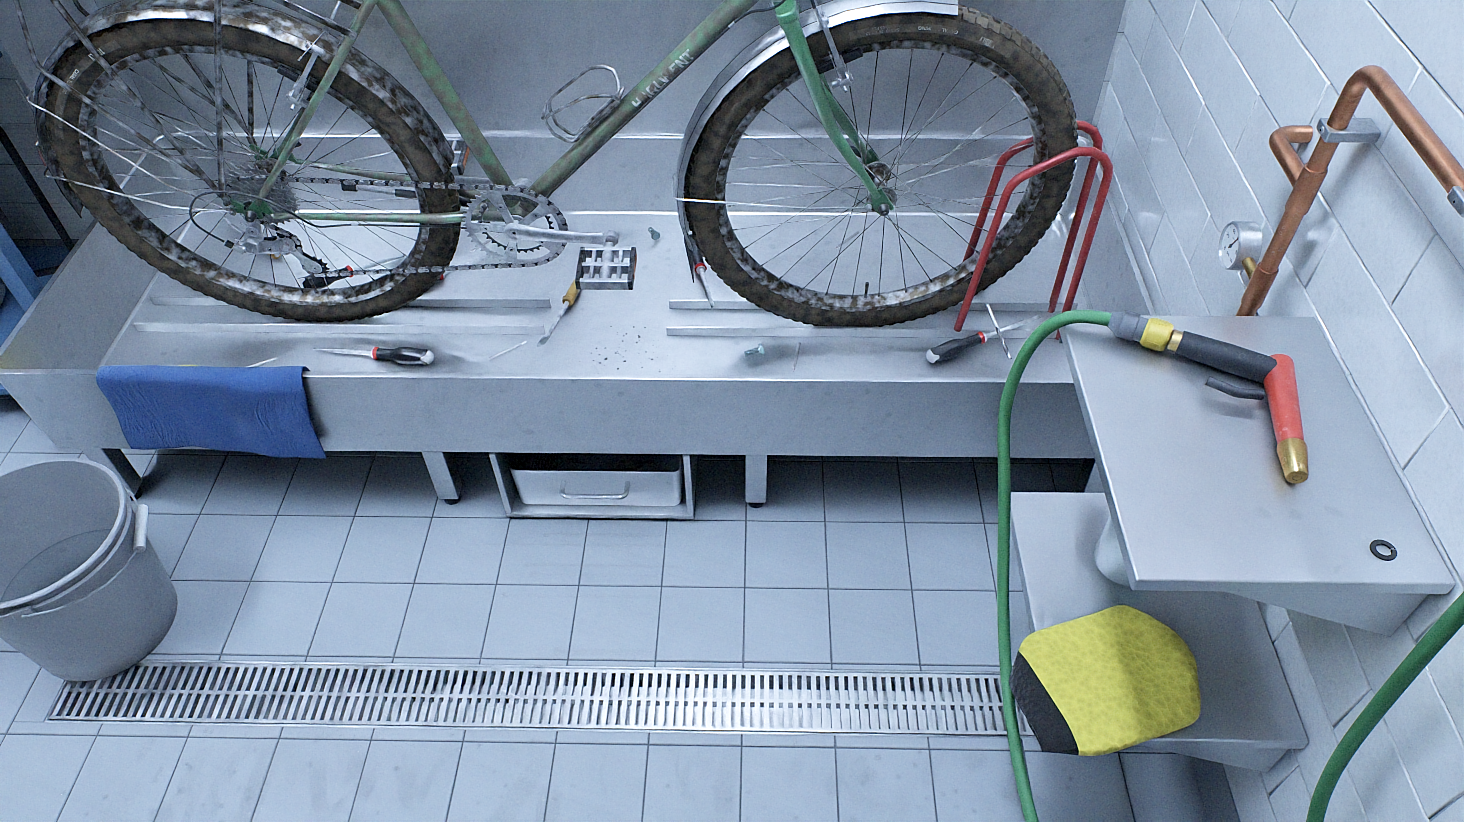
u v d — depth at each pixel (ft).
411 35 5.027
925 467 6.751
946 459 6.796
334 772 5.396
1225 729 4.257
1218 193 5.126
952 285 6.364
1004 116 6.916
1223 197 5.070
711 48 6.598
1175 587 3.384
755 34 6.521
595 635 5.932
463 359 6.482
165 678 5.776
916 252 7.155
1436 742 3.447
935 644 5.869
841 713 5.592
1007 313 6.720
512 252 6.029
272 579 6.213
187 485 6.713
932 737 5.493
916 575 6.186
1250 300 4.411
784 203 7.417
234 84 6.864
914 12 4.913
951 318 6.693
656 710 5.848
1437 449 3.454
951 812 5.221
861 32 4.946
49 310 6.033
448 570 6.244
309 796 5.311
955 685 5.697
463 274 7.045
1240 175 4.894
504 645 5.893
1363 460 3.689
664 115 6.967
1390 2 3.736
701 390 5.541
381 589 6.157
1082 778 5.333
